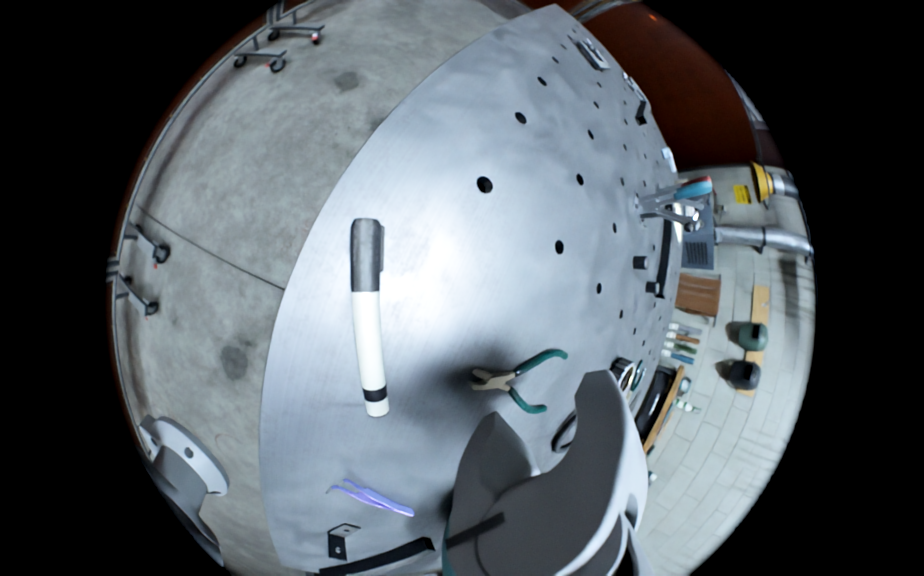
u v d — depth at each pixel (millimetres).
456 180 138
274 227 668
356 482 140
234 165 496
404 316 139
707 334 1031
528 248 175
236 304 631
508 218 161
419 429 158
